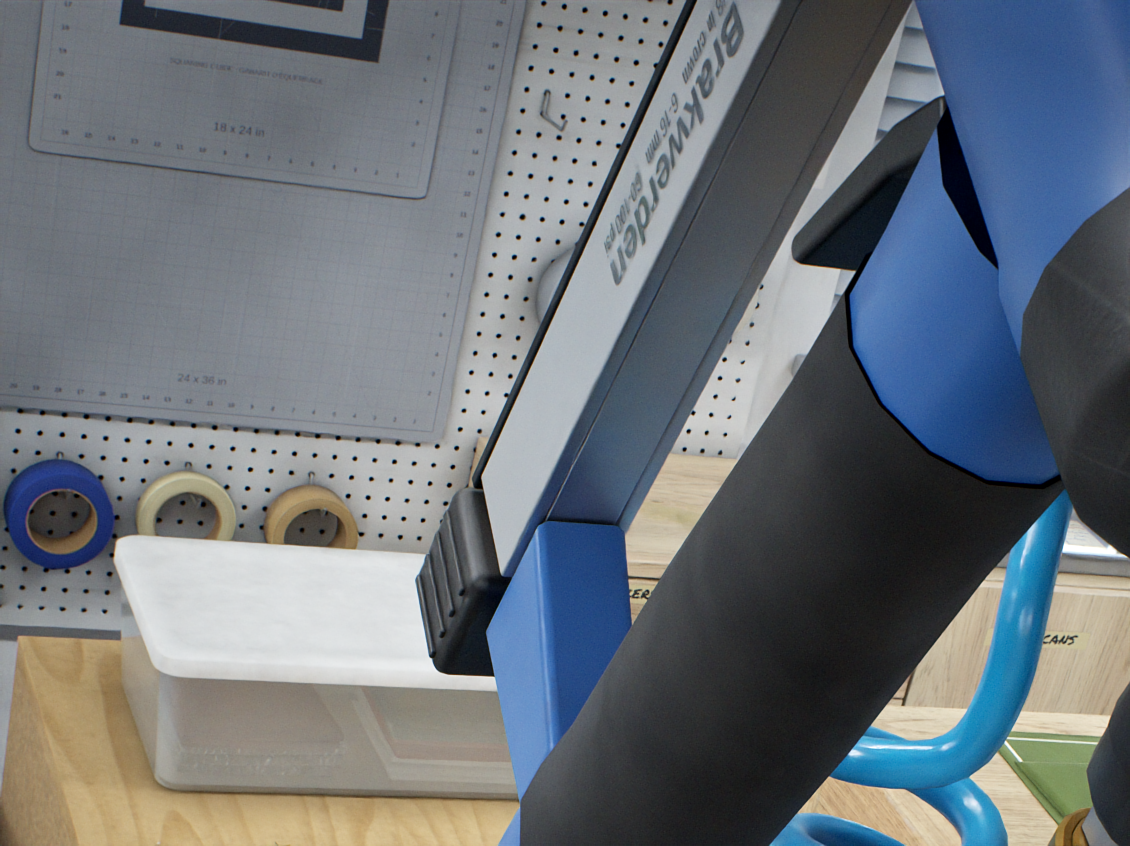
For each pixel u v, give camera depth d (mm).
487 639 429
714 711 335
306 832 1894
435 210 3064
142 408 3065
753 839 359
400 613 1979
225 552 1999
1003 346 271
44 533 3115
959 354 276
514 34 2985
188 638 1858
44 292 2951
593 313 384
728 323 378
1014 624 399
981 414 280
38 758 1963
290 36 2894
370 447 3206
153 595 1902
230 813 1893
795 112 344
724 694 332
